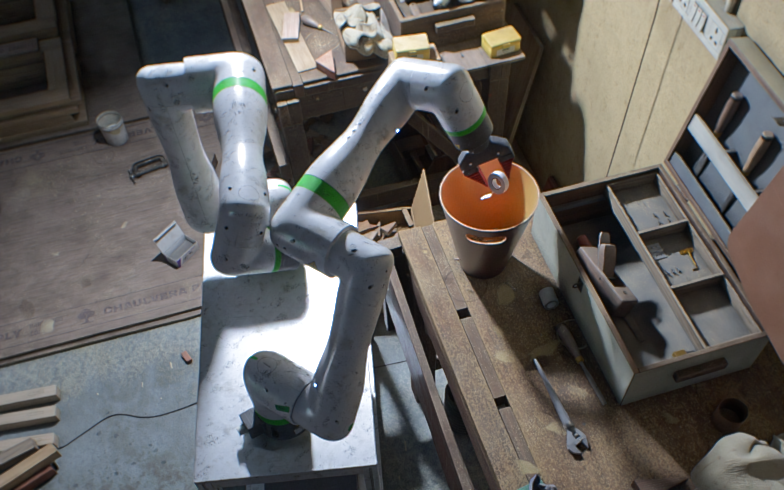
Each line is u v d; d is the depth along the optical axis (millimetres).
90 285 3179
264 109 1733
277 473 1960
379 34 2567
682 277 2015
